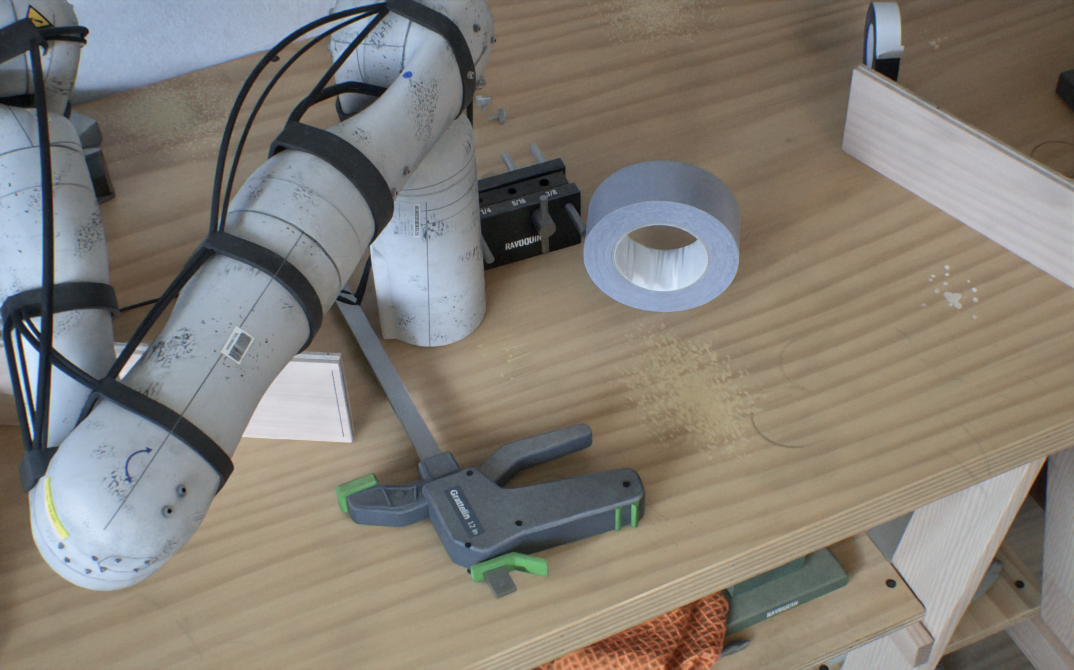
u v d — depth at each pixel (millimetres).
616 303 1421
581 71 1641
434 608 1214
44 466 959
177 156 1570
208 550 1256
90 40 1591
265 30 1668
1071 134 1554
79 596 1232
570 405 1344
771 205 1500
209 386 977
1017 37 1656
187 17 1619
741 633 1571
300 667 1184
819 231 1475
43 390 959
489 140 1574
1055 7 1688
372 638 1199
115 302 1028
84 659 1195
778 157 1544
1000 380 1349
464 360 1381
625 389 1354
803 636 1567
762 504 1270
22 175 1004
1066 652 1840
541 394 1353
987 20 1677
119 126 1603
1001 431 1313
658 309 1410
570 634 1210
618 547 1247
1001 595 1871
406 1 1164
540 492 1245
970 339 1381
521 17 1705
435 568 1239
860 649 1703
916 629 1590
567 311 1416
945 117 1429
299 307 1036
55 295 997
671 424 1327
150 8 1595
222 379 983
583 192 1519
